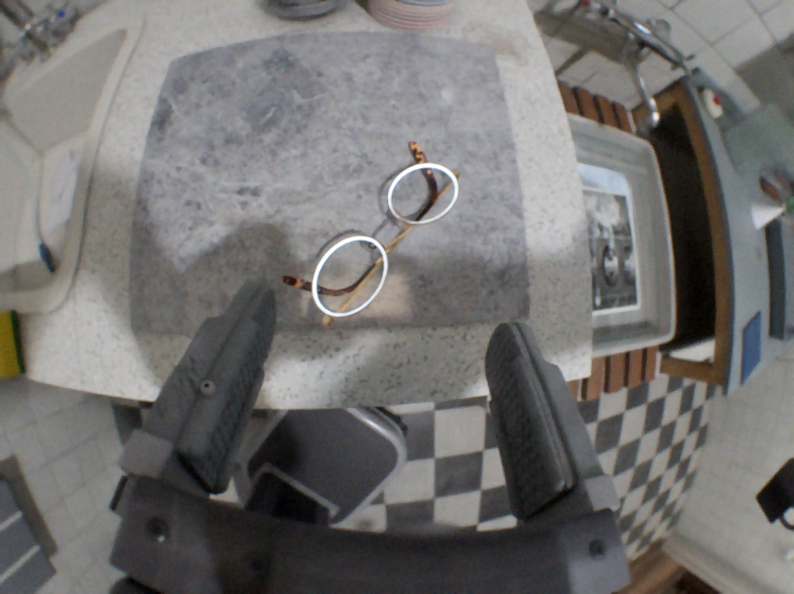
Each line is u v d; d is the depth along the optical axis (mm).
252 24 191
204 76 184
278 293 195
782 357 823
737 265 362
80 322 172
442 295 209
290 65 194
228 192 190
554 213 226
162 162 181
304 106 196
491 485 1128
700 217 1028
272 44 191
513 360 101
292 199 196
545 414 80
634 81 322
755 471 832
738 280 362
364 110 202
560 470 65
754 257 382
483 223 214
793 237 380
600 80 492
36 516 291
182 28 180
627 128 548
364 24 206
